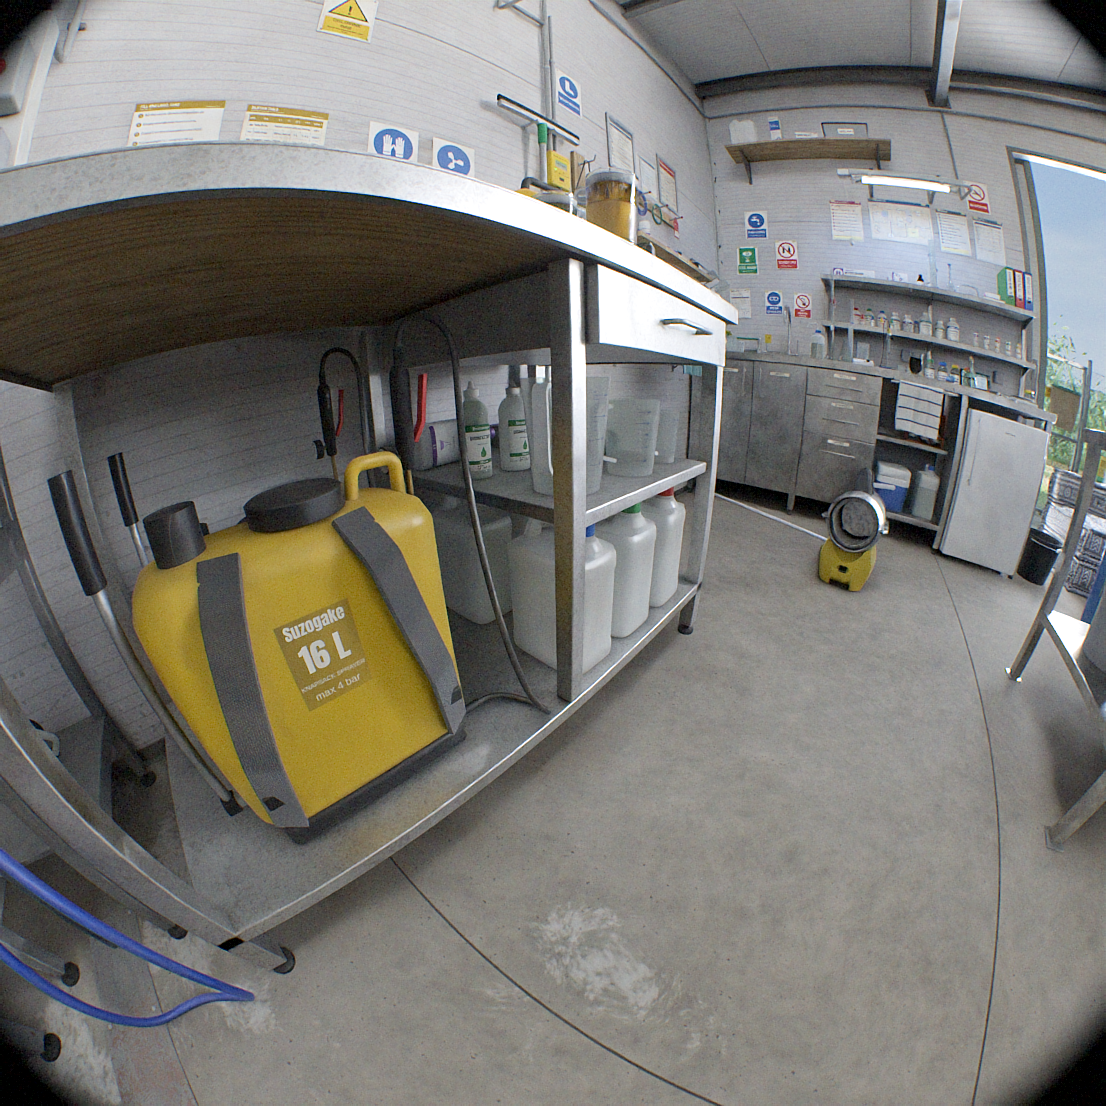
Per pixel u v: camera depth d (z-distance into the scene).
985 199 0.769
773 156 1.534
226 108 0.309
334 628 0.372
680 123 1.489
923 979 0.173
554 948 0.386
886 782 0.545
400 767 0.490
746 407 2.007
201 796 0.398
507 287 0.503
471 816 0.608
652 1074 0.189
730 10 0.677
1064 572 0.497
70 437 0.337
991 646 0.813
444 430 0.879
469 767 0.536
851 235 1.525
